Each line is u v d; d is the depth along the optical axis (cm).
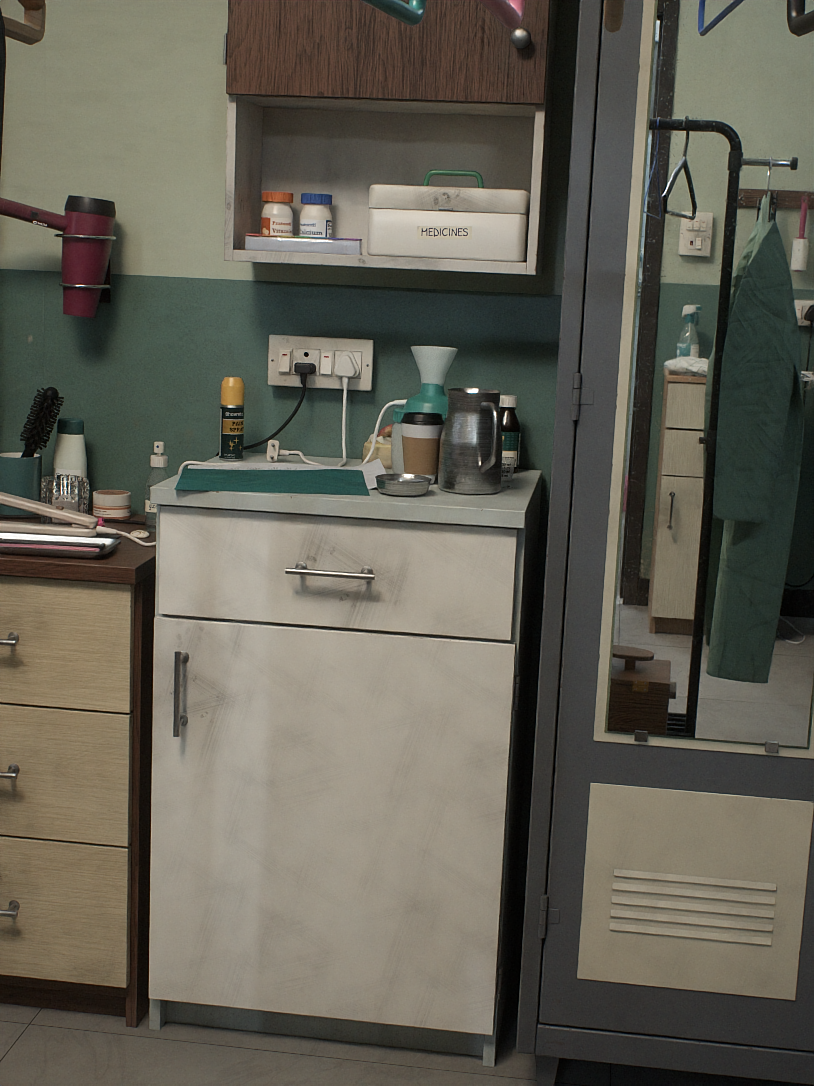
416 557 222.4
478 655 223.7
